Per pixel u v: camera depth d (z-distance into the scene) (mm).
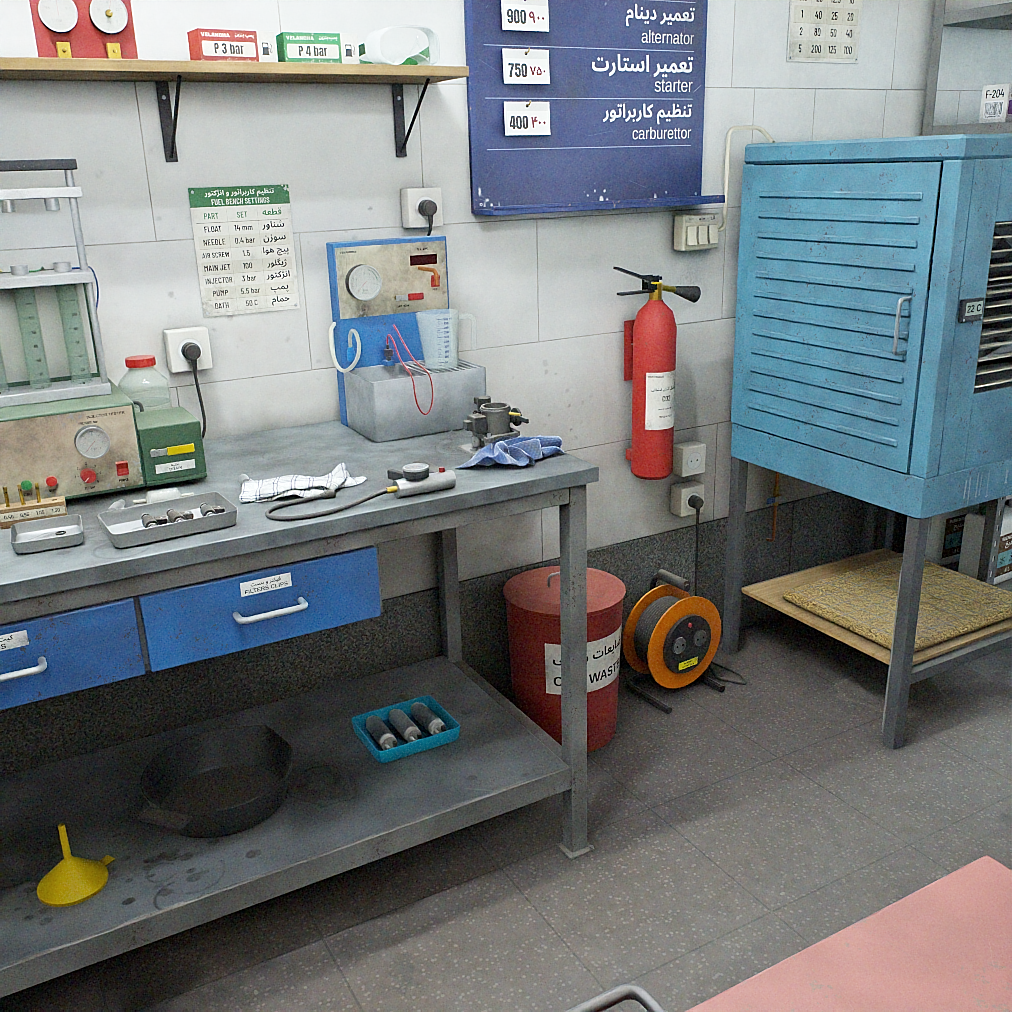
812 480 2602
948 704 2738
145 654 1605
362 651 2526
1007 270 2594
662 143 2541
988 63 3052
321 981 1866
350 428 2238
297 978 1875
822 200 2396
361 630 2508
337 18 2085
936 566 3027
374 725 2228
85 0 1784
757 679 2899
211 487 1848
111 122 1933
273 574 1658
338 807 2008
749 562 3126
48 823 1985
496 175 2342
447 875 2136
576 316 2574
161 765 2064
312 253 2195
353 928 1994
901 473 2349
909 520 2360
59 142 1899
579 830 2177
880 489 2412
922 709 2717
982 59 3035
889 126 2924
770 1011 656
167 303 2075
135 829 1959
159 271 2050
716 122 2622
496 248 2410
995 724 2636
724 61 2582
